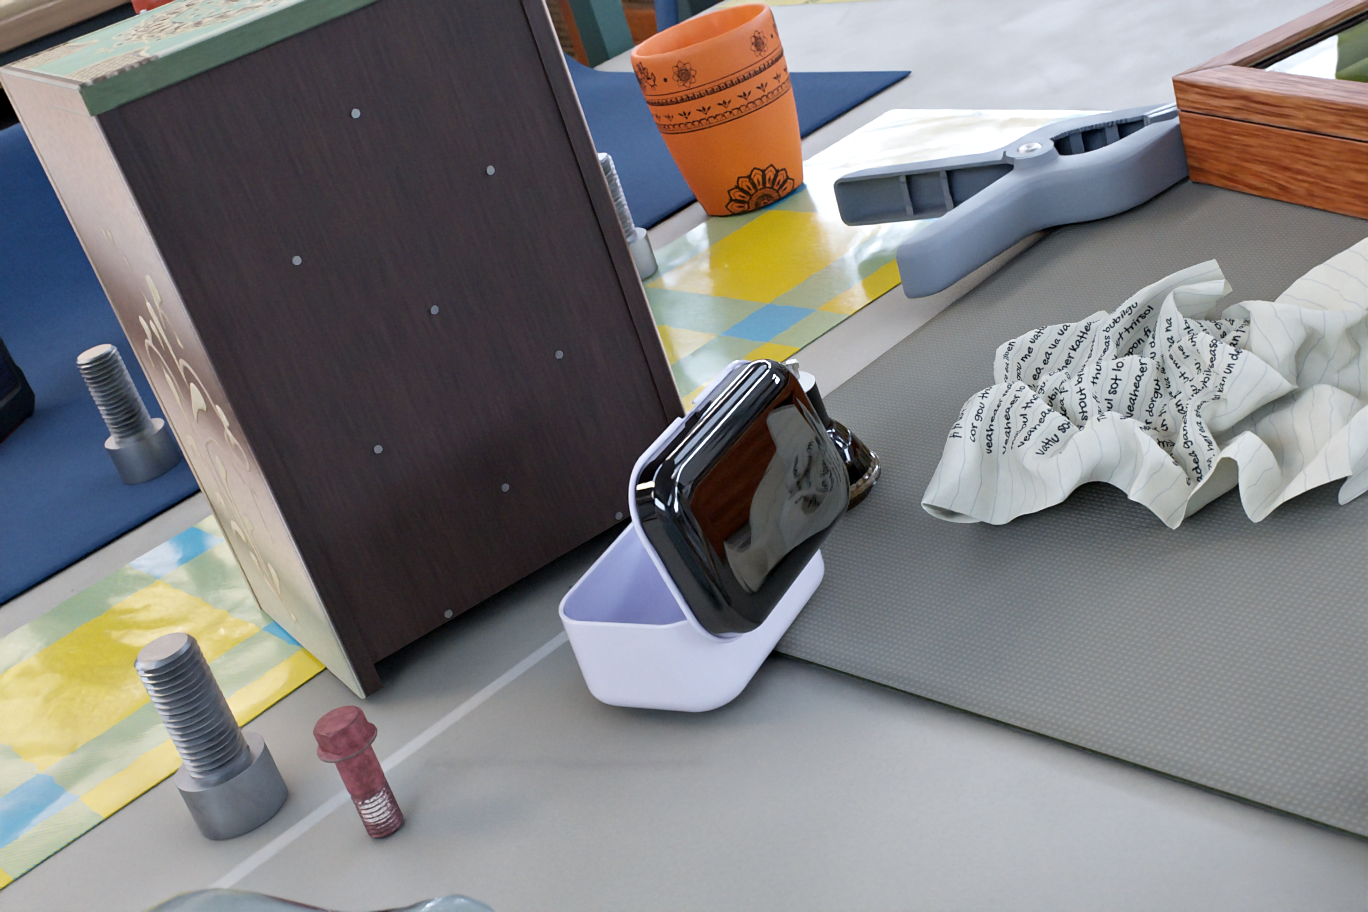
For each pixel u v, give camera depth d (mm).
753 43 939
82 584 803
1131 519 586
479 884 524
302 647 685
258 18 562
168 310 587
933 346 749
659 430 672
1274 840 445
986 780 497
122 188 554
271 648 692
